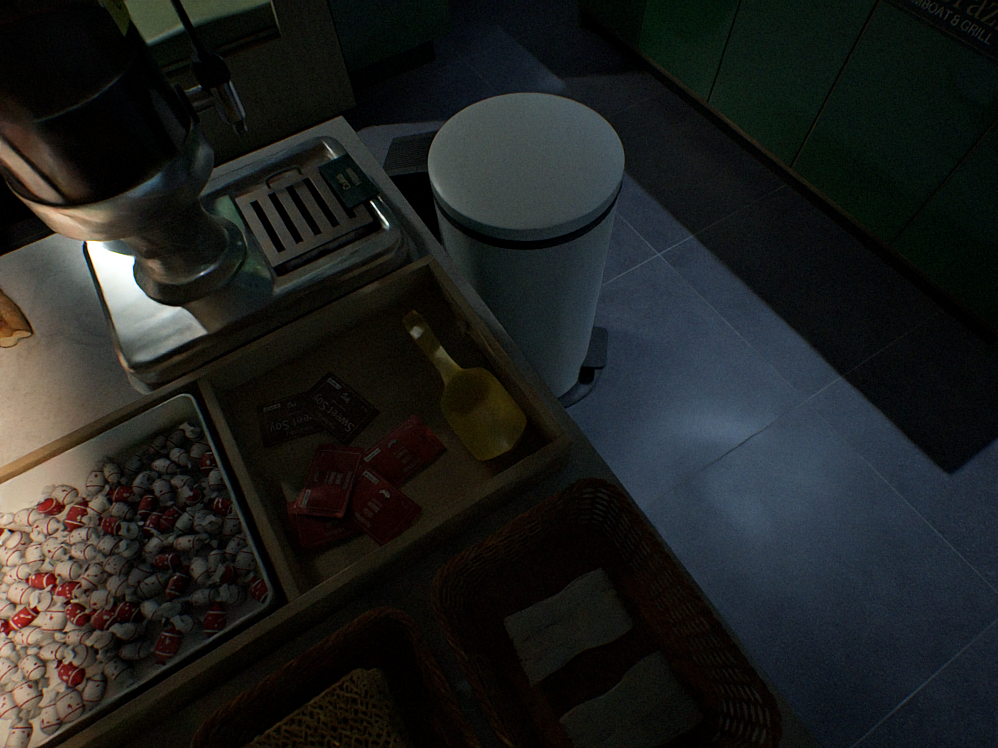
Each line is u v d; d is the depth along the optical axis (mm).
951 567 1292
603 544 543
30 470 532
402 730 435
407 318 641
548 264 999
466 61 2253
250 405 604
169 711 477
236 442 546
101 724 431
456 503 502
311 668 469
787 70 1622
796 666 1209
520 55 2258
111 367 664
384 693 447
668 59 1989
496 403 581
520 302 1093
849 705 1172
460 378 583
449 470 561
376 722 413
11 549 521
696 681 487
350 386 610
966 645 1216
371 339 638
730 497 1387
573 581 506
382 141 2047
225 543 531
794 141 1715
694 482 1408
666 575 494
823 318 1621
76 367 665
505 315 1140
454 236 1014
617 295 1686
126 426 555
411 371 616
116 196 495
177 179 524
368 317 648
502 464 562
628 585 524
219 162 2005
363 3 1924
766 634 1241
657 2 1907
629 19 2056
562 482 578
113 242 697
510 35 2325
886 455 1422
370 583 515
